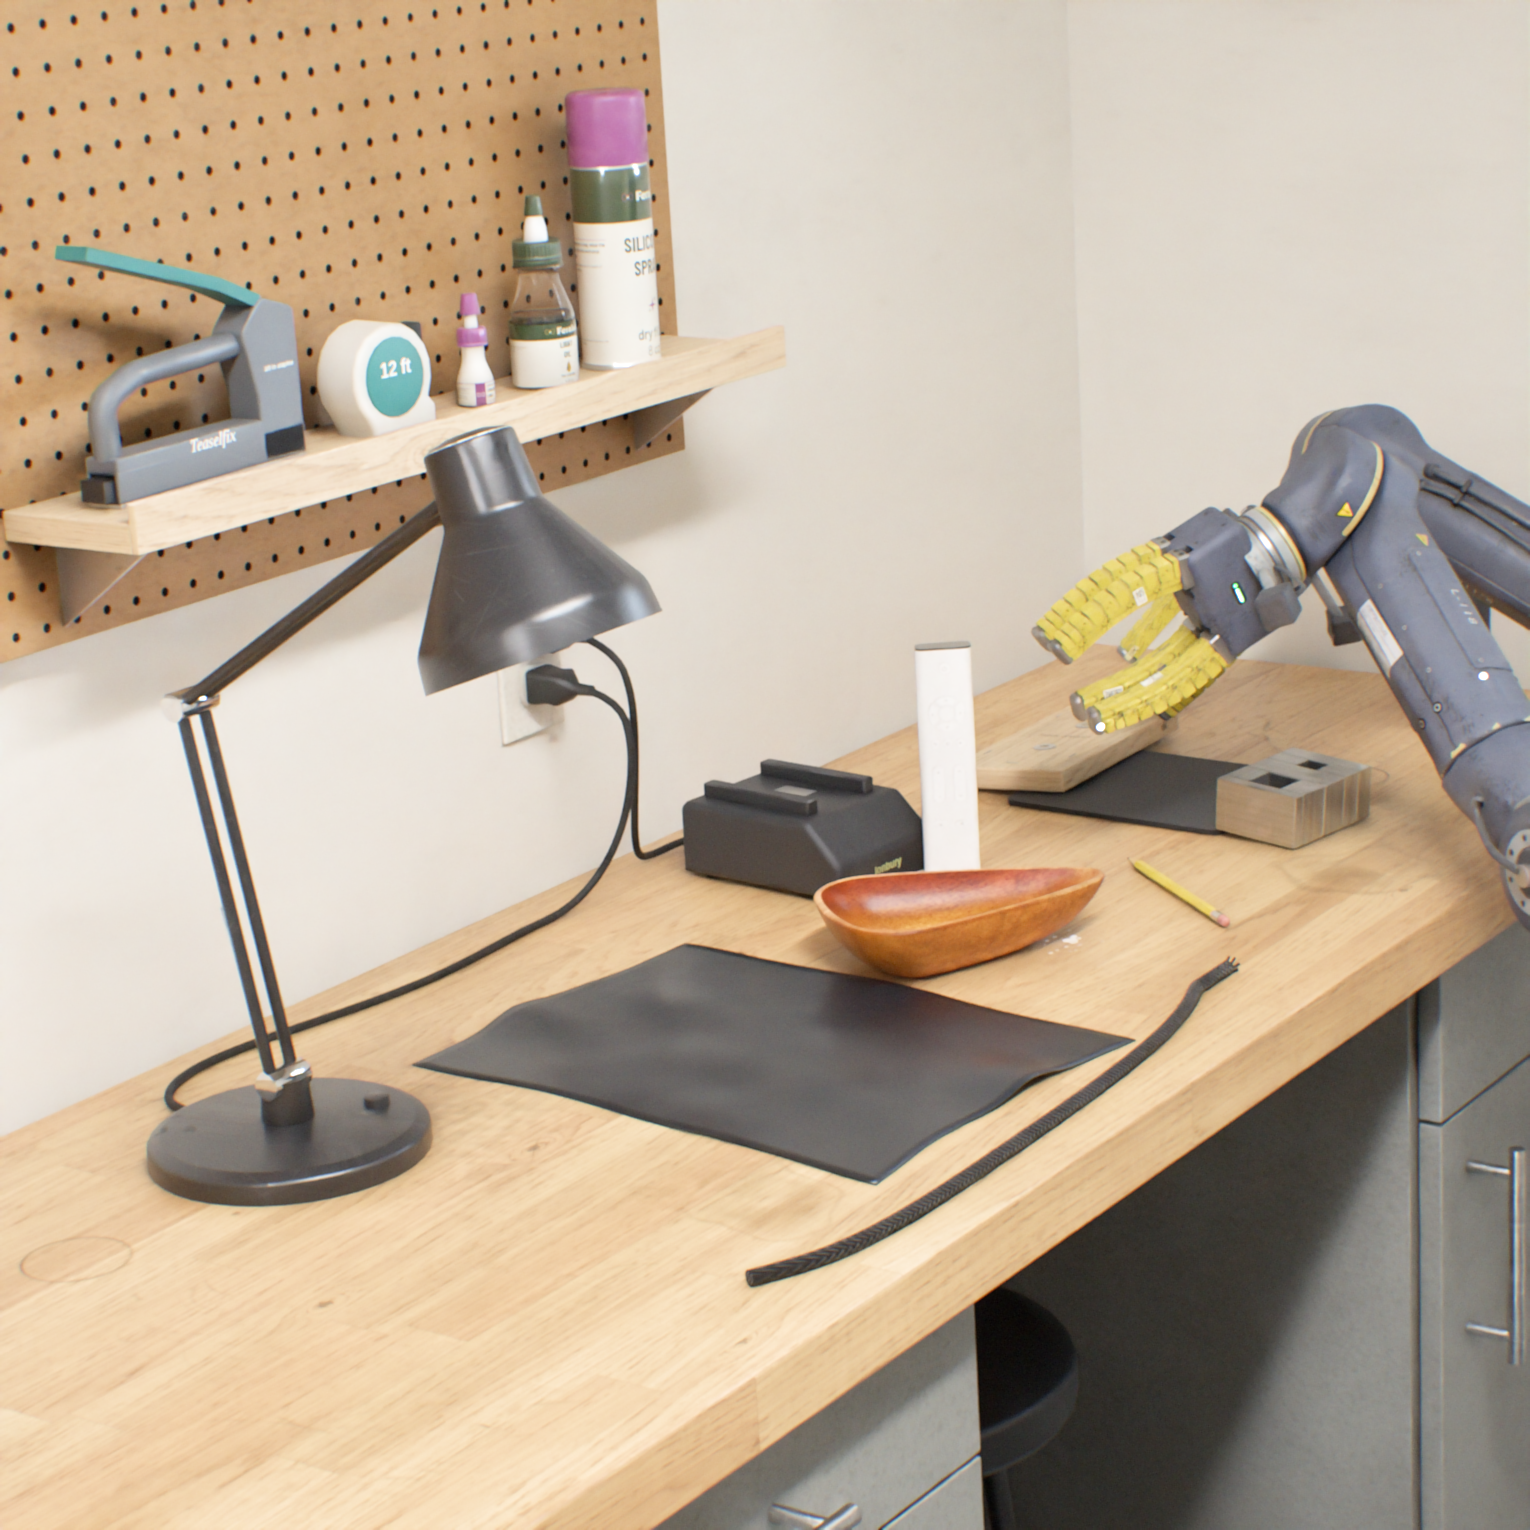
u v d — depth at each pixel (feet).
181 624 7.485
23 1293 6.388
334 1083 7.156
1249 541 8.210
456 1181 6.782
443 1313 6.202
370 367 7.419
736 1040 7.422
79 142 6.996
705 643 9.041
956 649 8.215
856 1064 7.253
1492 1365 8.750
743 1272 6.298
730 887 8.457
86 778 7.309
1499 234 9.555
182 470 7.023
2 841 7.138
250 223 7.415
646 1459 5.667
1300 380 10.012
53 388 7.014
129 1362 6.081
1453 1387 8.563
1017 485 10.210
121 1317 6.263
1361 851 8.448
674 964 7.922
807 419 9.301
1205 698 9.869
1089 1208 6.783
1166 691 8.287
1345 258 9.835
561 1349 6.033
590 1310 6.179
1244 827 8.557
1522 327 9.586
